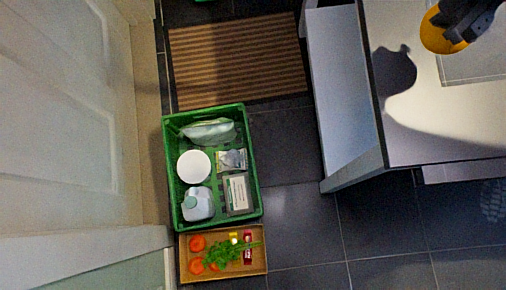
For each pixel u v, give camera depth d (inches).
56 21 39.58
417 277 55.24
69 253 27.40
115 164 48.95
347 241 56.20
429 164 24.19
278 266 55.54
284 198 57.47
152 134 59.56
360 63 51.96
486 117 24.50
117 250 35.46
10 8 32.49
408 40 25.57
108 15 54.03
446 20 19.08
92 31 48.02
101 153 45.35
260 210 49.37
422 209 57.10
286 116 60.05
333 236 56.34
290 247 56.05
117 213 47.49
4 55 31.20
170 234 54.33
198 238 54.55
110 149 48.86
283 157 58.73
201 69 61.43
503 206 57.19
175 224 49.08
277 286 55.02
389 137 24.28
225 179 55.11
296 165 58.47
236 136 58.94
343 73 51.69
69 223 36.30
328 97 51.02
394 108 24.65
